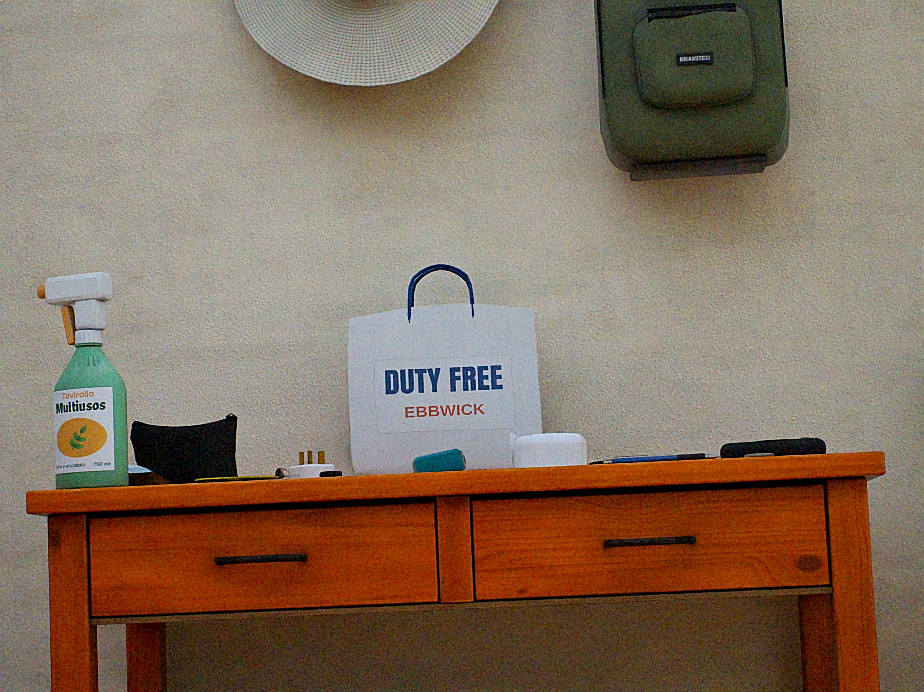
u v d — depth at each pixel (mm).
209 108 3207
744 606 3081
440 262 3161
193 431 2998
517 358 2999
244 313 3171
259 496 2612
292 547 2629
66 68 3227
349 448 3140
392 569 2619
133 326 3179
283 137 3196
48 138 3218
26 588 3147
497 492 2598
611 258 3147
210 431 2997
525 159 3170
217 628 3124
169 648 3125
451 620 3104
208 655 3120
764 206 3141
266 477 2744
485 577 2611
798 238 3133
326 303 3165
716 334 3125
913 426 3094
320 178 3186
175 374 3167
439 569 2616
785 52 3164
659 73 2970
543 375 3134
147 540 2641
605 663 3084
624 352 3131
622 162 3037
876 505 3085
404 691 3097
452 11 3108
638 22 2991
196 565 2634
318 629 3114
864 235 3128
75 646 2628
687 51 2971
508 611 3101
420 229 3168
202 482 2743
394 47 3104
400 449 2985
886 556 3077
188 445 2995
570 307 3143
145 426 3011
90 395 2657
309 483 2610
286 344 3162
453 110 3185
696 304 3132
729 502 2603
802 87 3157
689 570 2597
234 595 2627
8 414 3176
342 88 3198
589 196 3158
